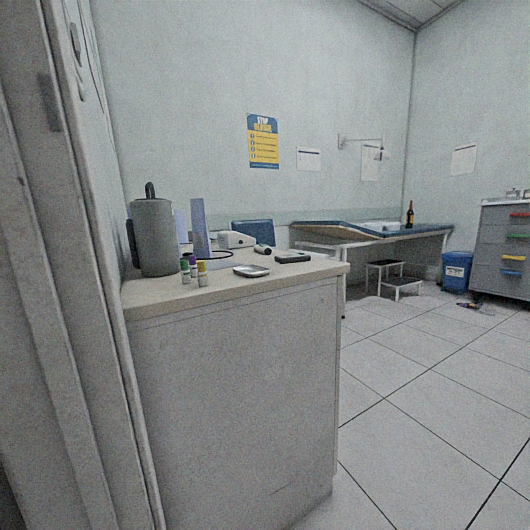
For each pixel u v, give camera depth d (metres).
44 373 0.253
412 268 3.035
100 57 1.378
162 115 1.580
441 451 0.845
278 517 0.626
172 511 0.462
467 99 2.311
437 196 2.664
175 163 1.669
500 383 1.151
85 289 0.268
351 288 2.714
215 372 0.455
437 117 2.551
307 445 0.632
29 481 0.274
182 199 1.734
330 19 2.070
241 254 0.823
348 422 0.981
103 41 1.373
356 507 0.697
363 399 1.097
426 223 2.705
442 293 2.403
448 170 2.535
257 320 0.482
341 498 0.721
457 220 2.532
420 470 0.787
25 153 0.226
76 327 0.270
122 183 1.537
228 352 0.461
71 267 0.258
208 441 0.475
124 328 0.338
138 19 1.432
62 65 0.236
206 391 0.452
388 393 1.125
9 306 0.239
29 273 0.233
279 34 1.872
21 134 0.222
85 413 0.280
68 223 0.250
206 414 0.461
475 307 1.976
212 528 0.520
